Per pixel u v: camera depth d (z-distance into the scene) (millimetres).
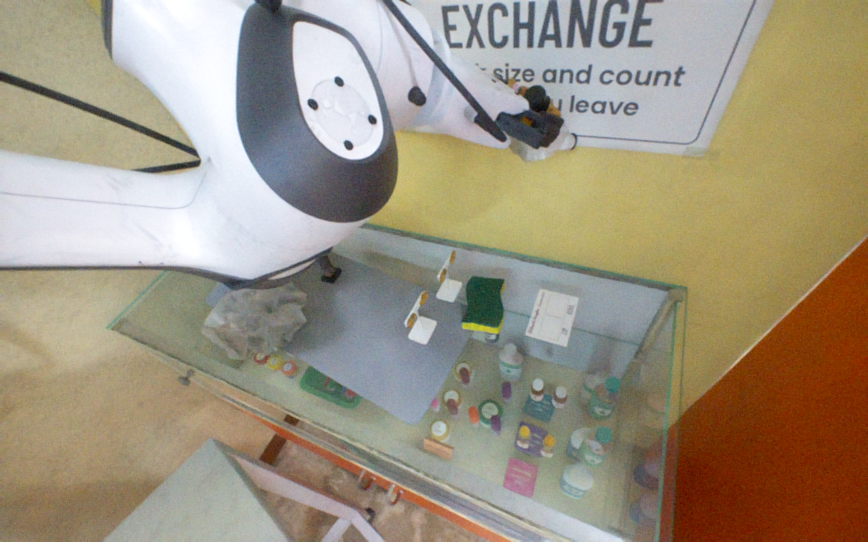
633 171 542
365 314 738
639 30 410
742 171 483
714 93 426
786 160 453
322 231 200
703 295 664
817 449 474
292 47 171
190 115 179
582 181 588
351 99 188
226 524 559
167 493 602
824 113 405
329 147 175
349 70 190
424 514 1339
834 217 480
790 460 520
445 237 834
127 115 827
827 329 511
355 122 186
